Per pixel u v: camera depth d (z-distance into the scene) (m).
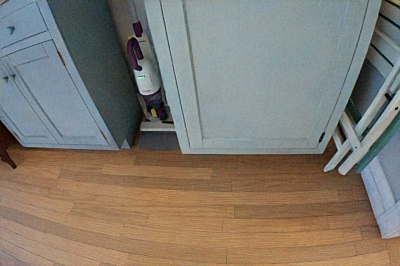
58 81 0.670
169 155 0.993
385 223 0.587
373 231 0.618
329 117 0.657
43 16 0.476
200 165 0.937
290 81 0.584
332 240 0.637
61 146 0.979
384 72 0.519
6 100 0.764
